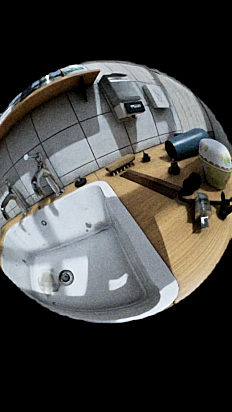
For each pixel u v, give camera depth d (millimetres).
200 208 96
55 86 151
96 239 337
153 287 79
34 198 380
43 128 283
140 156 372
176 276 67
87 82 213
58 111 271
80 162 378
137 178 251
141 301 118
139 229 140
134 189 226
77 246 335
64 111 278
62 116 285
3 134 192
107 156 395
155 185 205
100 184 292
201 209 93
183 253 87
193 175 145
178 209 141
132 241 129
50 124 285
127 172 296
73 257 300
